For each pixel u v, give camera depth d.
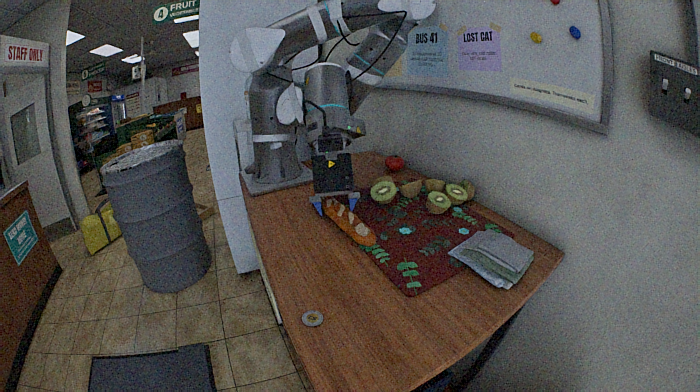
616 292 0.267
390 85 0.810
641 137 0.201
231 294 1.411
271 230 0.513
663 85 0.115
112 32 2.699
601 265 0.308
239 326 1.196
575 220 0.367
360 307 0.334
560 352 0.383
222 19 0.934
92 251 1.525
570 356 0.352
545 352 0.426
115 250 1.662
